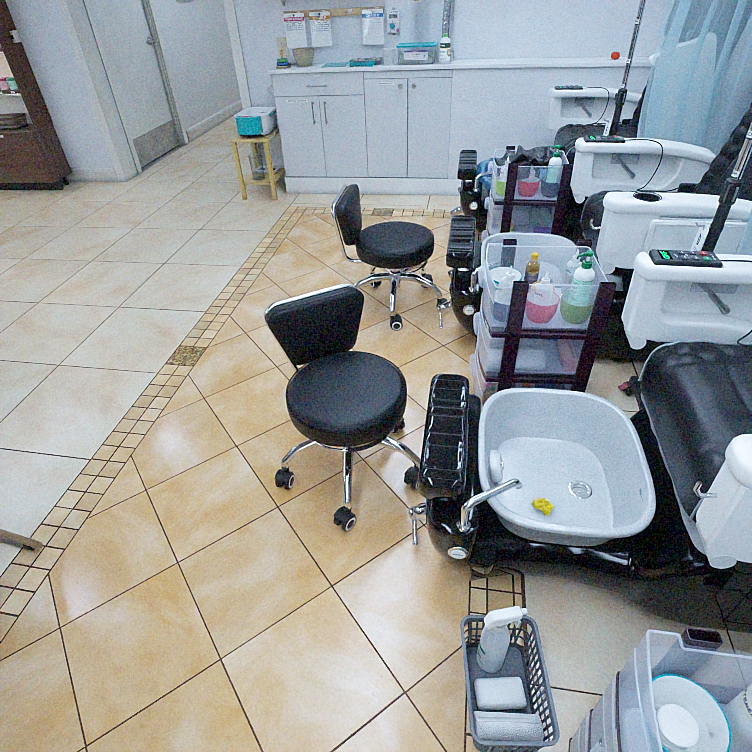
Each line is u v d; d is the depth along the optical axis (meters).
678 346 1.333
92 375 2.336
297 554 1.570
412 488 1.746
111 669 1.326
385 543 1.585
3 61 4.077
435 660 1.309
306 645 1.354
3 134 4.193
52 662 1.345
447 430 1.352
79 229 3.753
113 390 2.243
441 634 1.360
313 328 1.645
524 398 1.567
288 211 3.809
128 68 4.573
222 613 1.433
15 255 3.449
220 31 6.056
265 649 1.351
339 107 3.647
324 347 1.703
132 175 4.666
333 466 1.841
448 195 3.909
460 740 1.168
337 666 1.309
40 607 1.468
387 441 1.679
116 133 4.402
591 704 1.210
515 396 1.564
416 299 2.722
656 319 1.409
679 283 1.402
